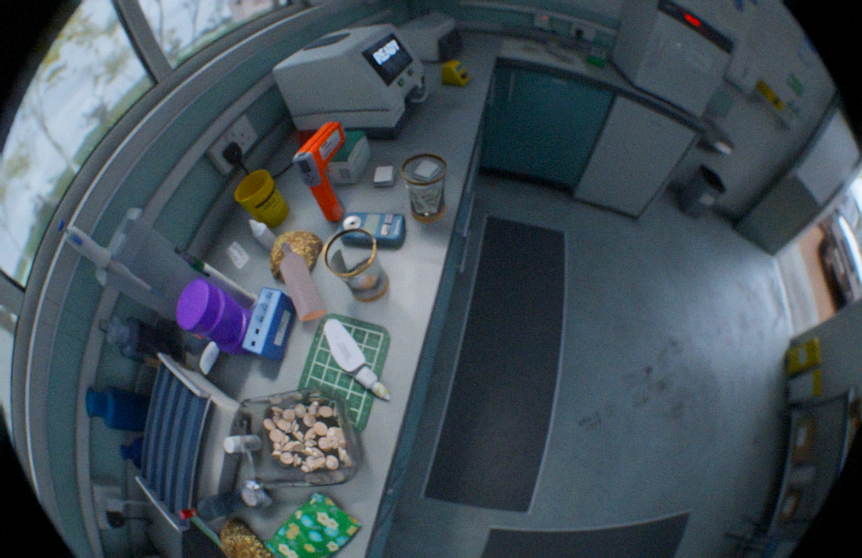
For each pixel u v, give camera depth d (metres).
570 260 1.455
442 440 1.101
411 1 1.059
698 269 1.364
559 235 1.529
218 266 0.502
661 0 0.364
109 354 0.257
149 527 0.197
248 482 0.276
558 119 1.164
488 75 0.807
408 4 1.082
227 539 0.220
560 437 1.059
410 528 0.912
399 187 0.551
